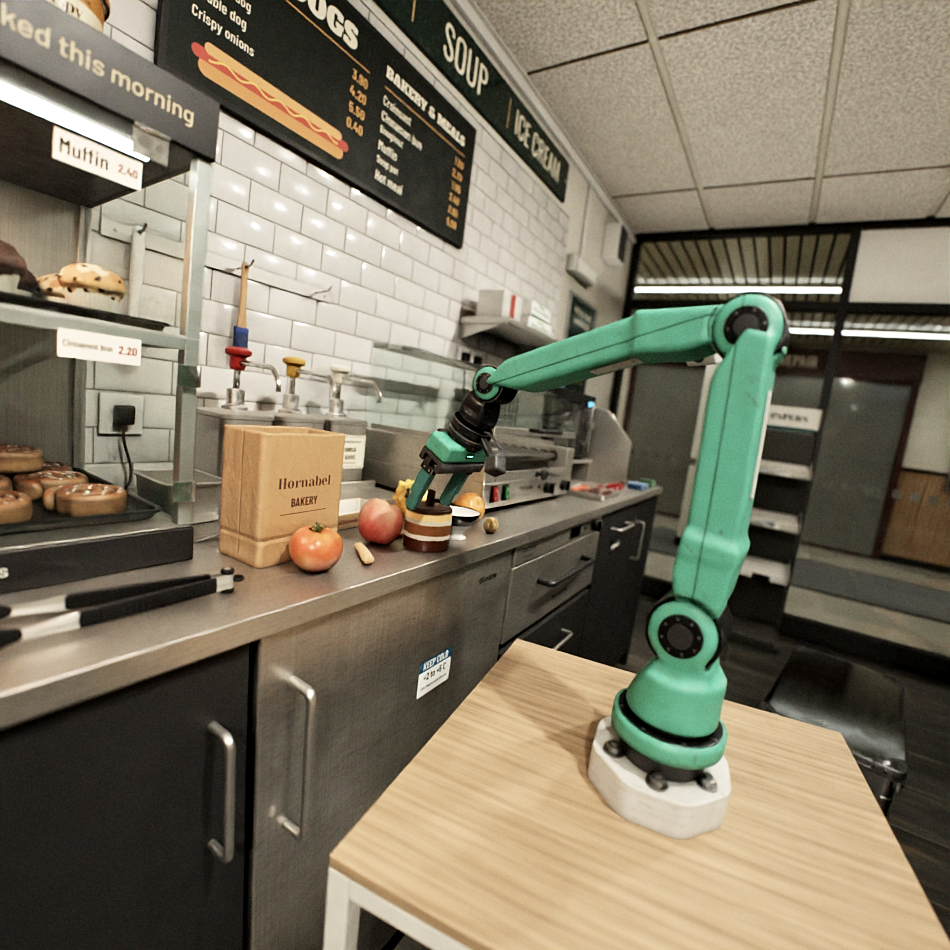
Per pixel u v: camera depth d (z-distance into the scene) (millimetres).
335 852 455
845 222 2840
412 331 1698
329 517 781
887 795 1334
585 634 1740
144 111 522
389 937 945
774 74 1768
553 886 448
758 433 489
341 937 457
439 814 518
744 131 2142
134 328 566
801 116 1977
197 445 1017
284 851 652
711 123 2123
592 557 1632
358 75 1285
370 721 768
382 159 1415
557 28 1706
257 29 1038
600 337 590
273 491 673
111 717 432
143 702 455
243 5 1002
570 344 614
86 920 437
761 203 2773
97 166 496
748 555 3186
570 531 1399
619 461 2131
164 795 488
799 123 2023
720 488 510
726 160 2397
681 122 2167
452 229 1748
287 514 703
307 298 1316
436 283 1758
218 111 588
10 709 353
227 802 511
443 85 1593
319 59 1179
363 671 732
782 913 440
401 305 1628
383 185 1438
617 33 1690
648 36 1696
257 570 668
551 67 1921
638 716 565
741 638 2945
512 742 655
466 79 1671
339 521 905
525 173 2124
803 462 3005
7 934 383
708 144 2286
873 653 2880
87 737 416
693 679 535
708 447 516
